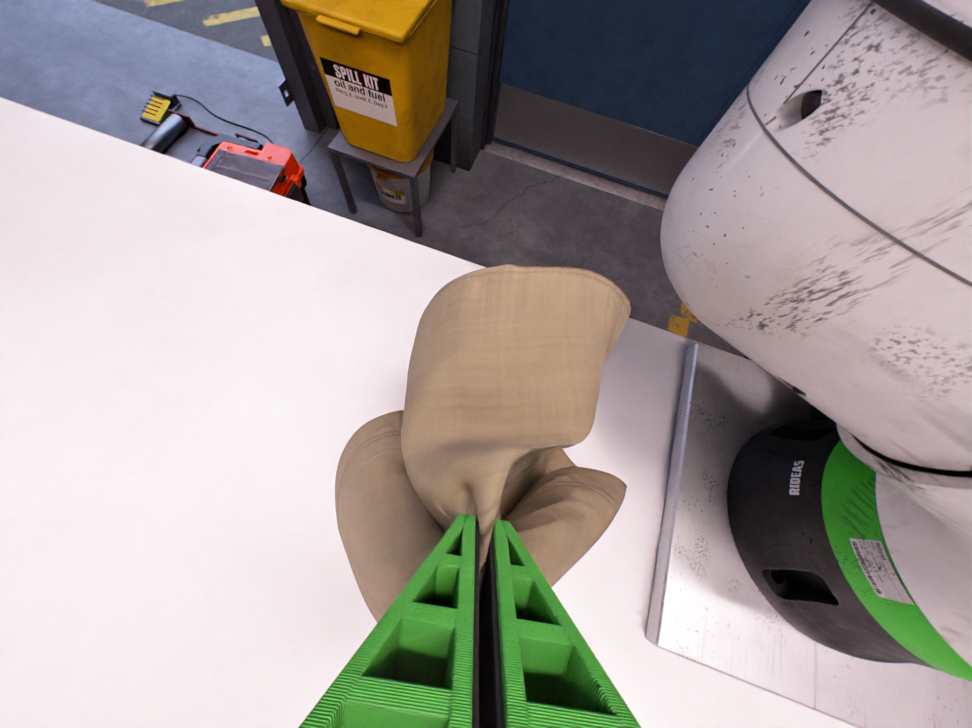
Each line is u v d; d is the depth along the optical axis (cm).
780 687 23.8
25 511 25.5
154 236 34.2
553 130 148.8
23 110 38.4
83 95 155.5
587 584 26.5
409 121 102.9
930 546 16.7
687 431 29.6
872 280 10.0
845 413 13.4
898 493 18.3
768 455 26.8
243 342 31.1
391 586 11.0
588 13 112.4
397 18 81.2
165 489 26.7
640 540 27.8
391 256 35.3
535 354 12.2
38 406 28.0
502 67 134.7
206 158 113.5
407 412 13.5
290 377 30.3
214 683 23.0
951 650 17.1
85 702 22.2
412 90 96.0
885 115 8.7
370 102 99.0
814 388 13.5
